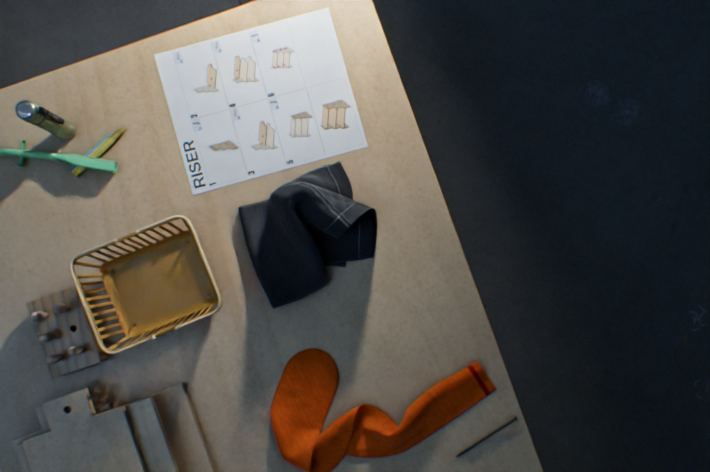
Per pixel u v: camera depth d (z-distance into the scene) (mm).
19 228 1027
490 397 1031
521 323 1936
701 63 1969
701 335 1944
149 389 1023
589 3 1969
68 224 1028
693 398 1938
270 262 1018
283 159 1036
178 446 1009
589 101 1960
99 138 1033
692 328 1944
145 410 974
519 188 1948
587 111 1959
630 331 1941
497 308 1936
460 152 1949
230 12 1043
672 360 1940
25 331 1022
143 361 1024
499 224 1944
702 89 1966
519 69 1959
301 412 1023
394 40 1956
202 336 1026
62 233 1028
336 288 1032
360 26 1046
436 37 1958
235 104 1038
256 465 1022
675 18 1972
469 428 1029
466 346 1033
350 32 1045
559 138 1955
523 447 1029
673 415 1935
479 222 1943
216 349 1026
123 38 1943
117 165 1030
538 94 1958
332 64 1042
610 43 1966
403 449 1022
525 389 1930
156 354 1024
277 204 984
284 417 1019
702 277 1949
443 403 1025
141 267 1025
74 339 989
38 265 1026
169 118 1036
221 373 1025
